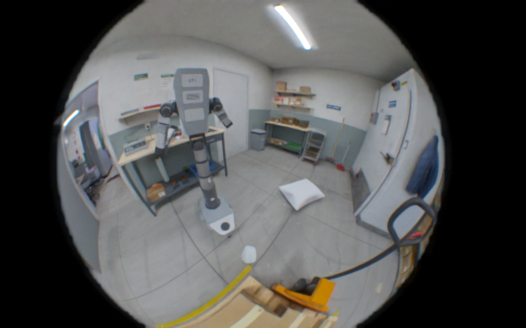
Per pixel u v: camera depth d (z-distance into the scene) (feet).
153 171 4.639
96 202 2.652
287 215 4.394
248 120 9.165
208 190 3.307
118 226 2.469
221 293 1.771
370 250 2.114
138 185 4.068
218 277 2.211
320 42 2.968
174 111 1.944
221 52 4.690
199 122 2.338
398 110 1.593
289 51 4.869
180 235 3.244
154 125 3.988
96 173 3.485
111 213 2.787
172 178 5.338
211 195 3.471
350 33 1.274
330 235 3.321
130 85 2.284
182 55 3.341
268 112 11.057
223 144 5.623
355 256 2.216
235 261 2.734
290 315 0.751
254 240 3.431
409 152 1.267
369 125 5.362
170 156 5.220
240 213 4.468
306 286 1.547
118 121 2.488
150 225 3.232
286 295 1.436
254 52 5.589
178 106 1.882
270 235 3.605
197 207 4.543
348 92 5.687
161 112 1.783
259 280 2.209
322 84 6.806
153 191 3.823
